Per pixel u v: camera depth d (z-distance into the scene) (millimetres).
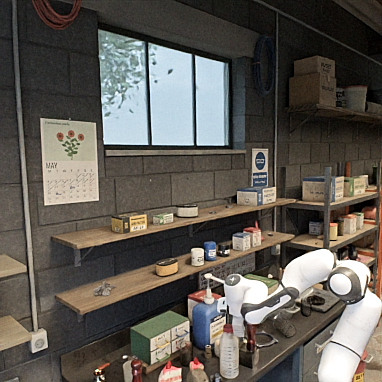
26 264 1557
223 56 2561
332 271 1177
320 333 2236
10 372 1532
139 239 1983
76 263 1709
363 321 1154
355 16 3932
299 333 2035
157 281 1783
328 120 3566
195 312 1887
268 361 1768
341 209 3523
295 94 2889
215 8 2301
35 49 1524
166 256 2138
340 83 3725
